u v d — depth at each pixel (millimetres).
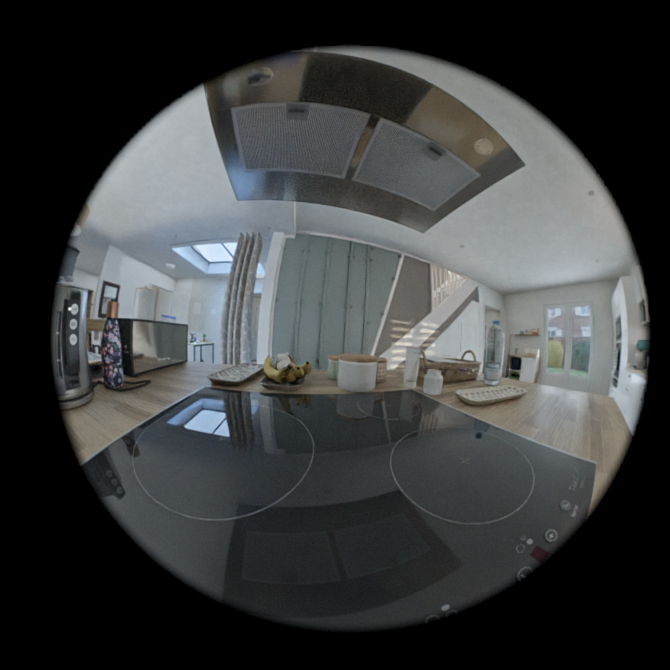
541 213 669
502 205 898
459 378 619
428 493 113
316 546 58
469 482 113
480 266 2317
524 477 82
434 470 147
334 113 155
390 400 407
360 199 522
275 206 1320
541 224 800
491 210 1039
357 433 246
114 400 98
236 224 1601
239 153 229
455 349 2752
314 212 1586
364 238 2144
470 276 2830
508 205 855
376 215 617
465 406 348
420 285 2534
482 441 186
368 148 278
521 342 2892
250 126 144
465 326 2833
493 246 1639
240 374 516
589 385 964
